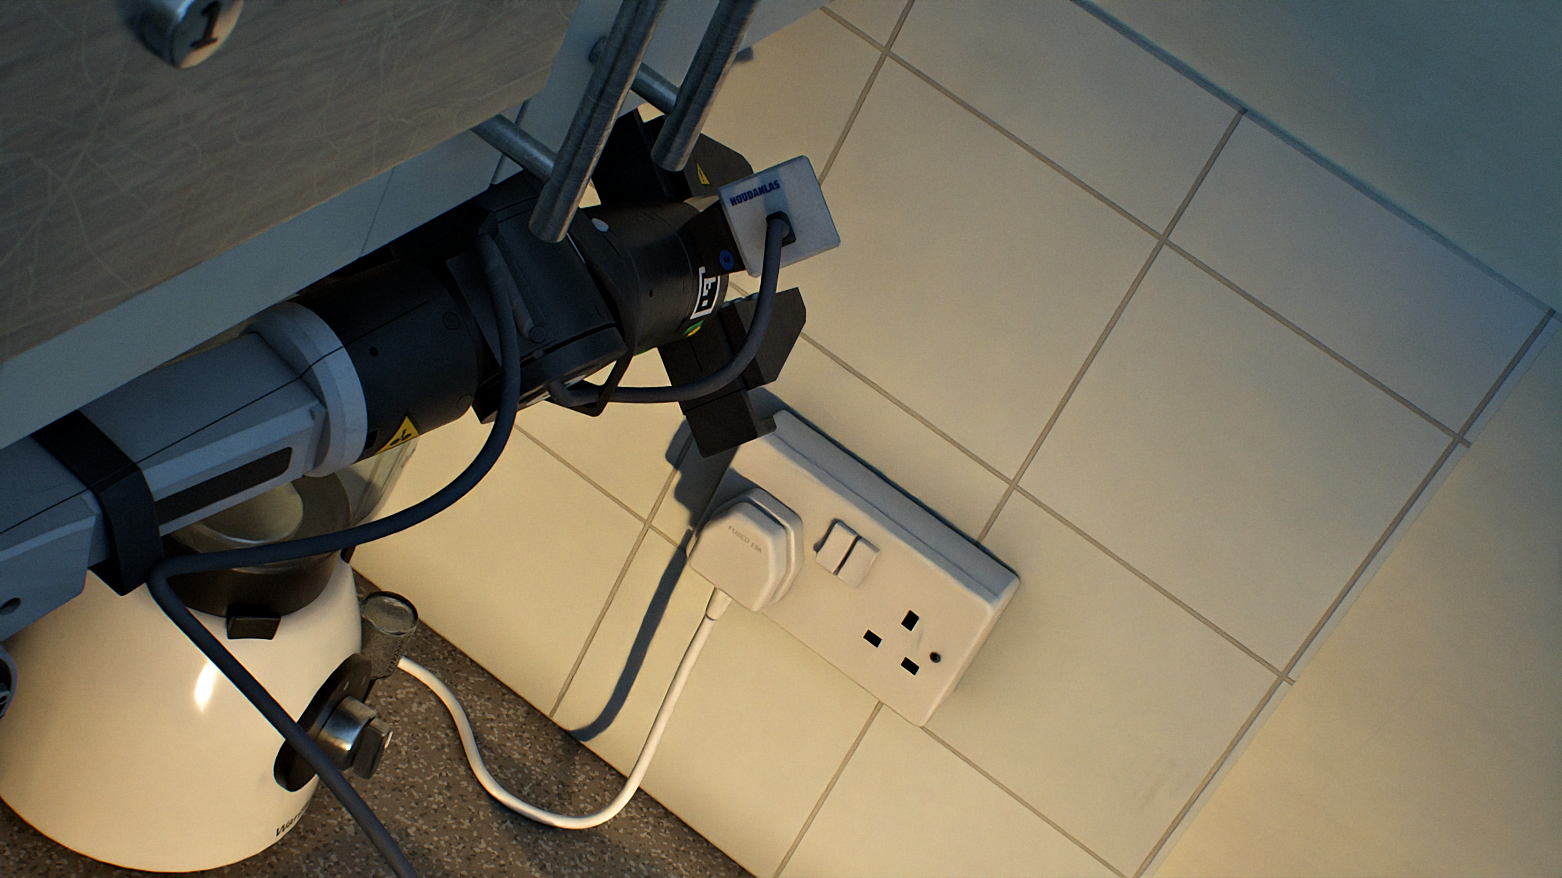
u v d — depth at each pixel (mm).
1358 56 1134
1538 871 1242
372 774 1315
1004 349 1262
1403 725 1246
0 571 807
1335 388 1189
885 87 1239
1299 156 1155
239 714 1255
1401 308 1160
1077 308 1235
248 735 1263
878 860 1420
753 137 1284
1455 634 1216
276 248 791
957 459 1299
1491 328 1144
